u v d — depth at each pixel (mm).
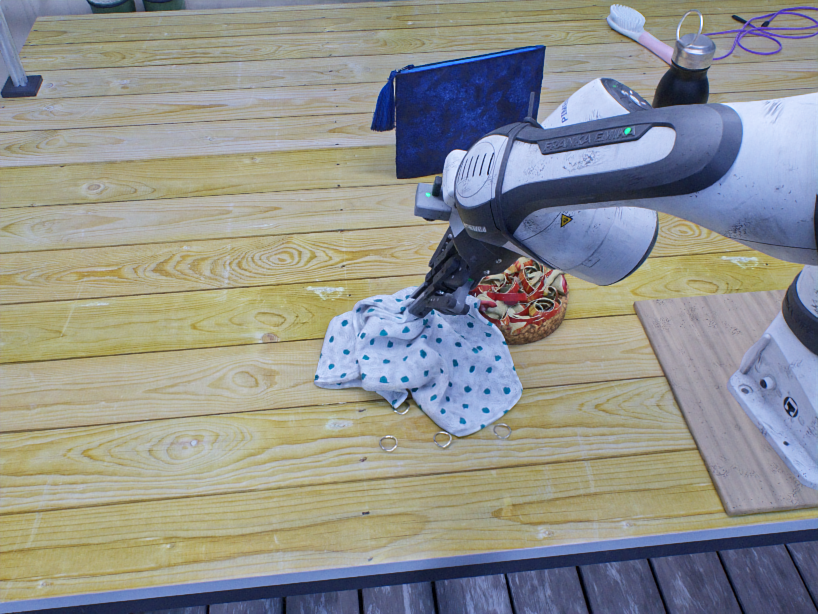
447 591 1679
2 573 770
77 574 770
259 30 1604
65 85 1442
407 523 811
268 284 1066
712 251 1120
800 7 1686
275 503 827
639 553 851
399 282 1070
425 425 900
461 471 856
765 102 479
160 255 1107
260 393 932
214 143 1309
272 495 834
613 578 1703
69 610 797
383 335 904
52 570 772
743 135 468
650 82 1461
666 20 1647
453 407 906
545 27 1621
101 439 884
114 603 797
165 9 1891
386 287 1063
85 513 817
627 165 512
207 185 1225
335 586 825
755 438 876
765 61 1522
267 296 1049
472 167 627
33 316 1020
